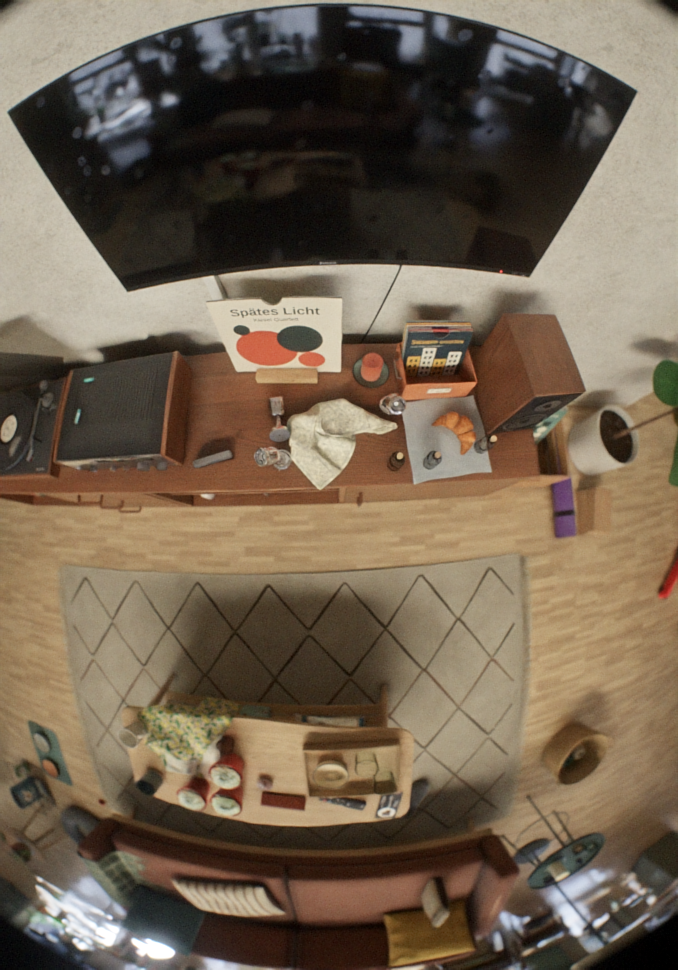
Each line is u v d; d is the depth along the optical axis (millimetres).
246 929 519
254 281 827
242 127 346
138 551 1507
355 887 724
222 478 959
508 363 785
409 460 970
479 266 673
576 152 330
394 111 329
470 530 1532
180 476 961
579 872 816
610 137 269
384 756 930
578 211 529
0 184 310
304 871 800
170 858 744
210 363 1043
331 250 641
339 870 809
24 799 849
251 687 1361
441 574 1481
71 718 1262
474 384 926
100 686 1325
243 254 632
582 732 1136
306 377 996
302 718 1170
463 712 1320
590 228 568
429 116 332
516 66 207
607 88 177
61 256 585
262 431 990
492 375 881
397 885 721
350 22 177
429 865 784
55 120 216
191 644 1404
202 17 160
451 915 540
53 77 156
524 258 627
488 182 446
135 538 1521
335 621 1437
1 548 1485
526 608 1437
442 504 1560
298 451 950
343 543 1523
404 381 926
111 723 1273
